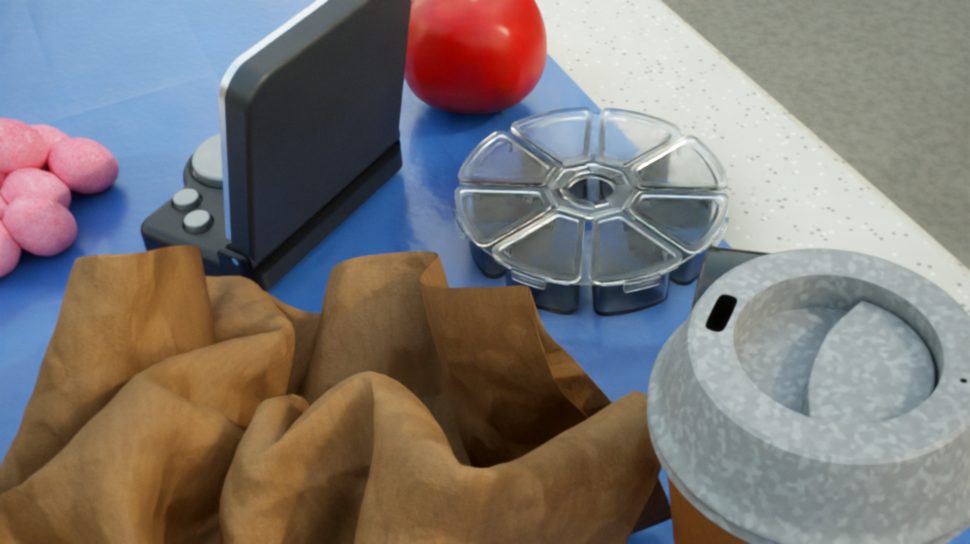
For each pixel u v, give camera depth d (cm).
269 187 42.0
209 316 36.9
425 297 35.4
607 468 29.2
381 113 46.7
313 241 46.4
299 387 39.8
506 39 49.0
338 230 48.0
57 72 57.7
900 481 23.3
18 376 43.0
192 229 45.8
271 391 36.7
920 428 23.6
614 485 29.5
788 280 26.9
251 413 36.3
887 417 24.4
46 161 49.1
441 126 52.8
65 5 62.4
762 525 24.2
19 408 41.9
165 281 35.6
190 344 35.9
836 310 27.6
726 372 25.0
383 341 39.0
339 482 30.9
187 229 45.9
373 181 48.6
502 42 48.9
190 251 36.9
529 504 28.1
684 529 27.7
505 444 35.2
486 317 33.4
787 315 27.5
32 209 46.2
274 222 43.6
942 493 23.8
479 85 49.9
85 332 33.1
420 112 53.6
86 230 48.8
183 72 57.1
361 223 48.3
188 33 59.6
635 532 35.0
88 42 59.5
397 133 49.0
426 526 27.6
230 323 37.9
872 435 23.6
